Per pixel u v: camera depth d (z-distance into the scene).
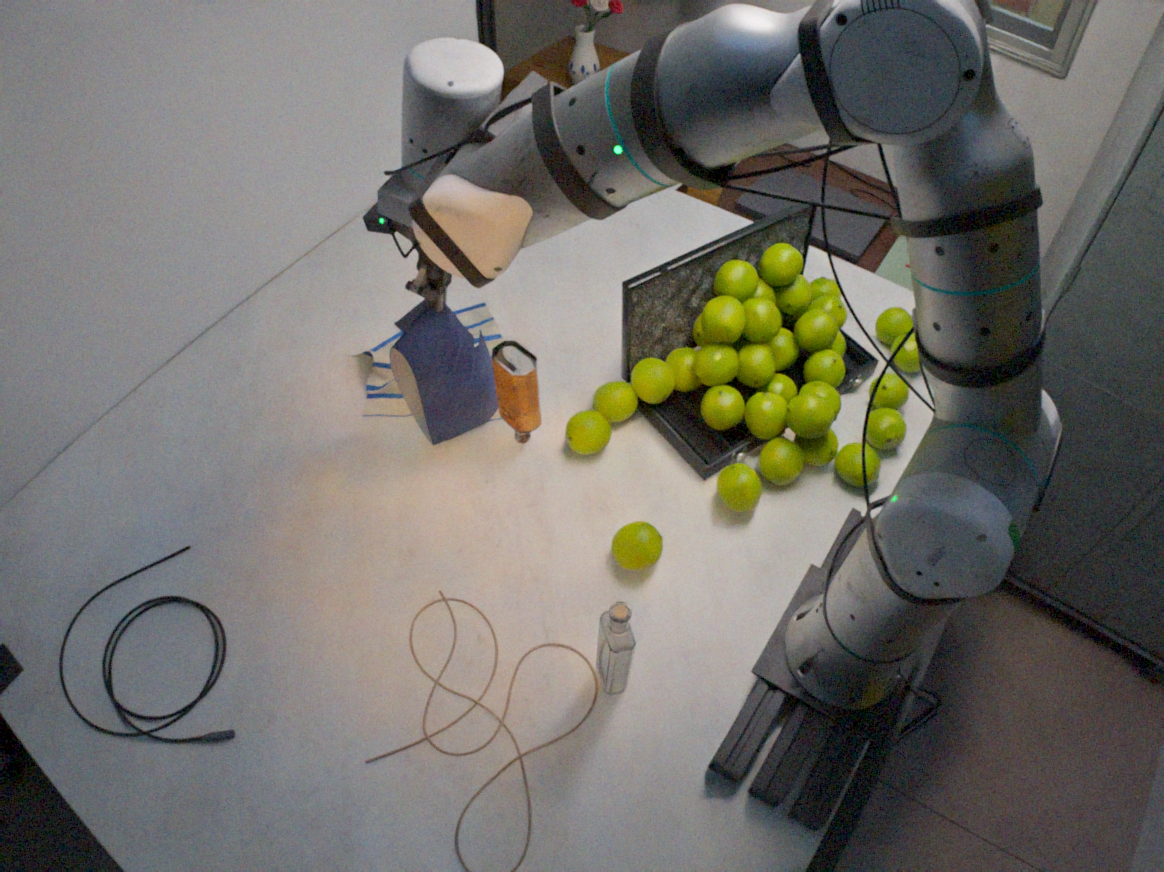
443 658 0.964
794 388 1.172
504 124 0.656
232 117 1.160
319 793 0.850
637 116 0.497
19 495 1.104
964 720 1.749
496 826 0.834
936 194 0.489
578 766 0.879
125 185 1.050
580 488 1.128
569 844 0.822
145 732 0.875
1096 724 1.716
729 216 1.543
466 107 0.683
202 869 0.783
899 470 1.149
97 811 0.813
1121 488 1.470
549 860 0.810
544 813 0.844
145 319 1.203
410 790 0.857
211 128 1.136
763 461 1.106
